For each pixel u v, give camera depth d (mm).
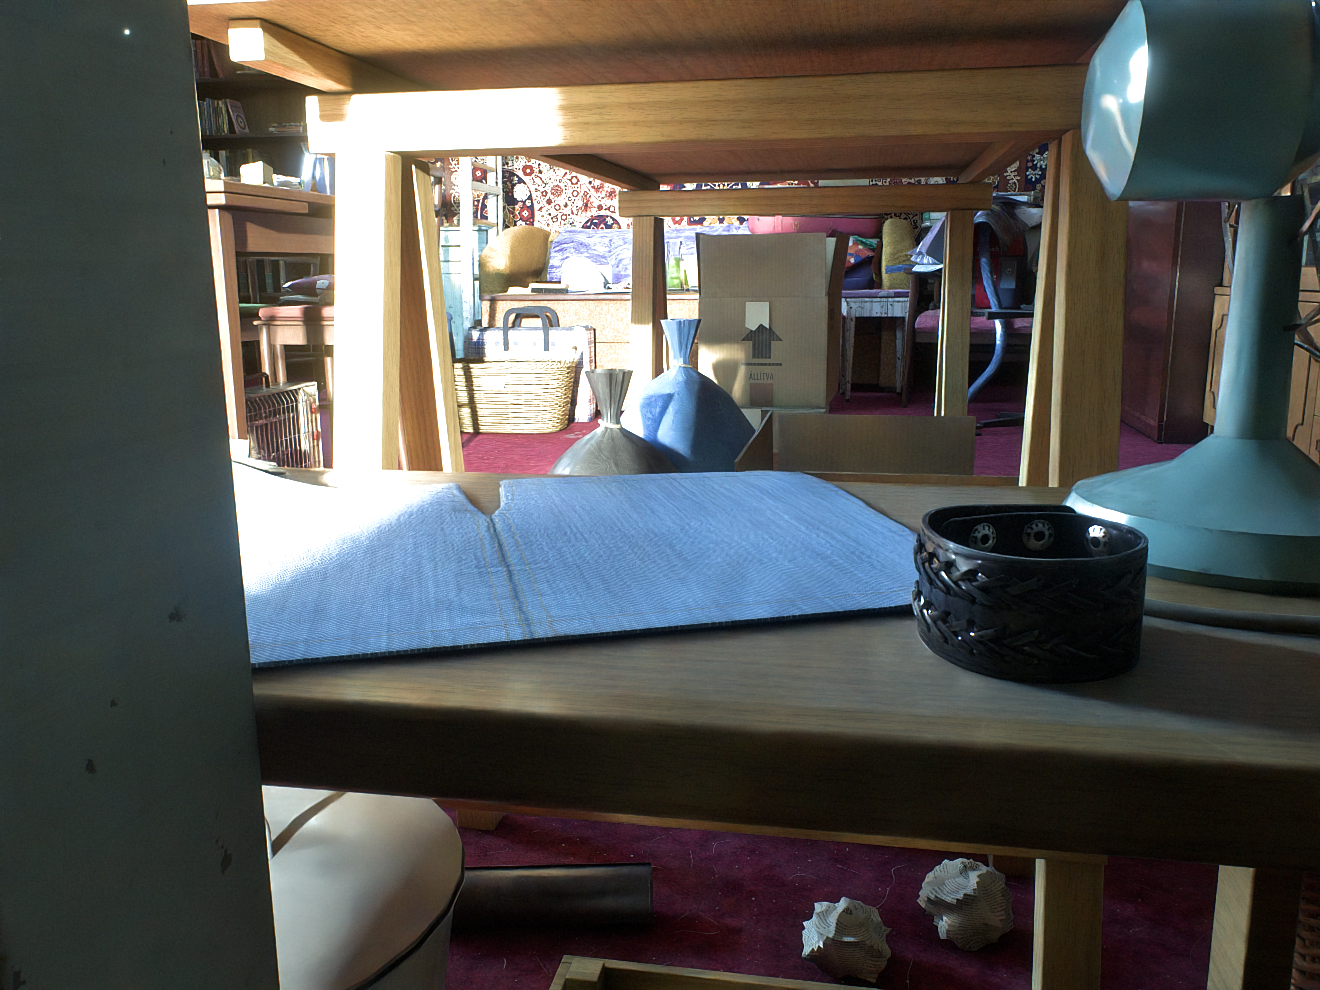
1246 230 450
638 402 1570
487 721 309
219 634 294
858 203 1833
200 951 290
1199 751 279
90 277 242
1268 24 407
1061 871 754
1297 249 444
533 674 336
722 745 297
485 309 4291
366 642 355
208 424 286
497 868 964
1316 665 338
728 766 298
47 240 229
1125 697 314
